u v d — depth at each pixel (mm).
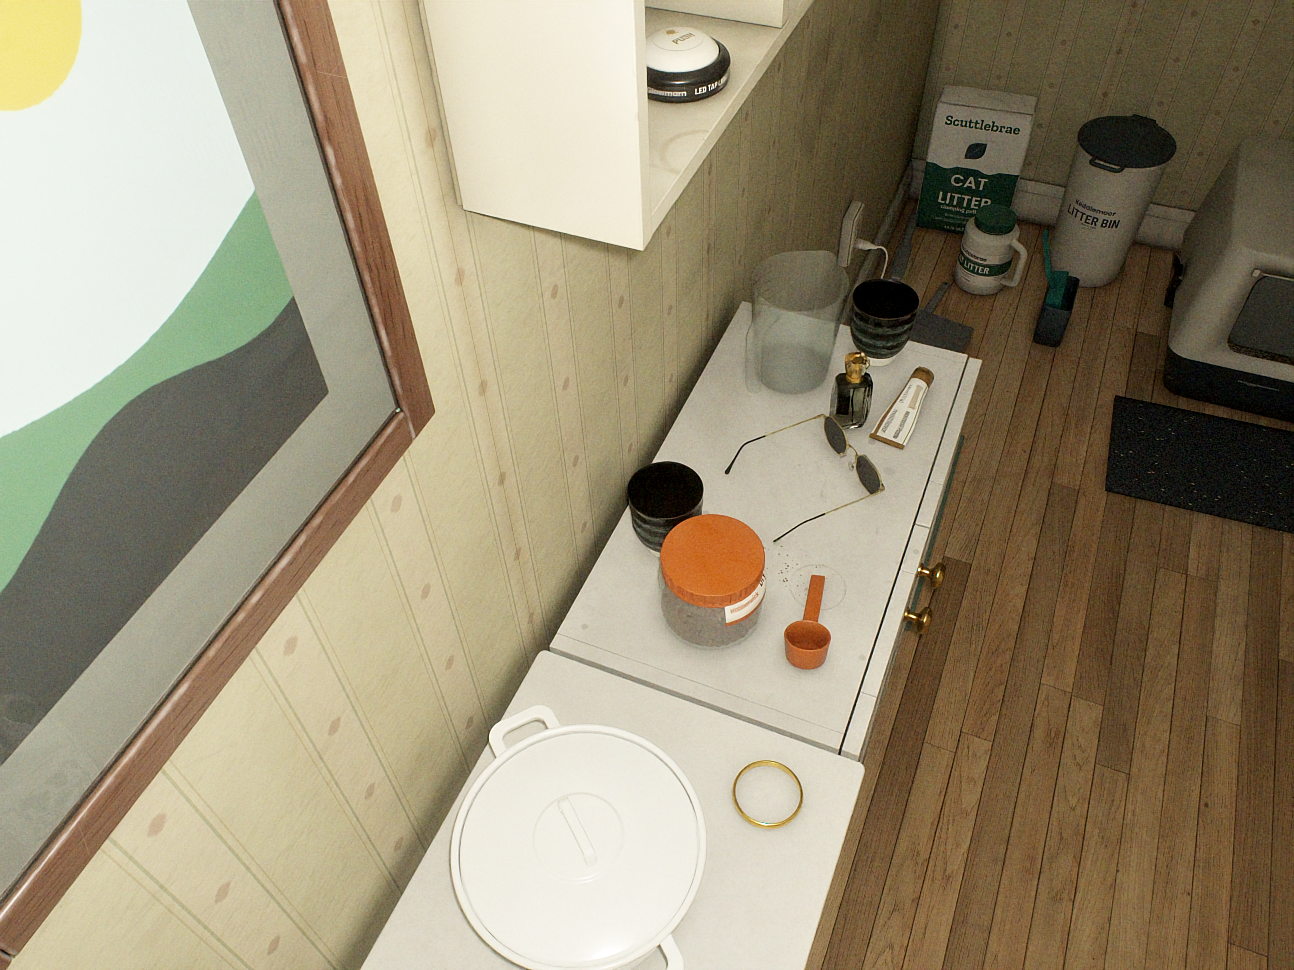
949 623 2024
